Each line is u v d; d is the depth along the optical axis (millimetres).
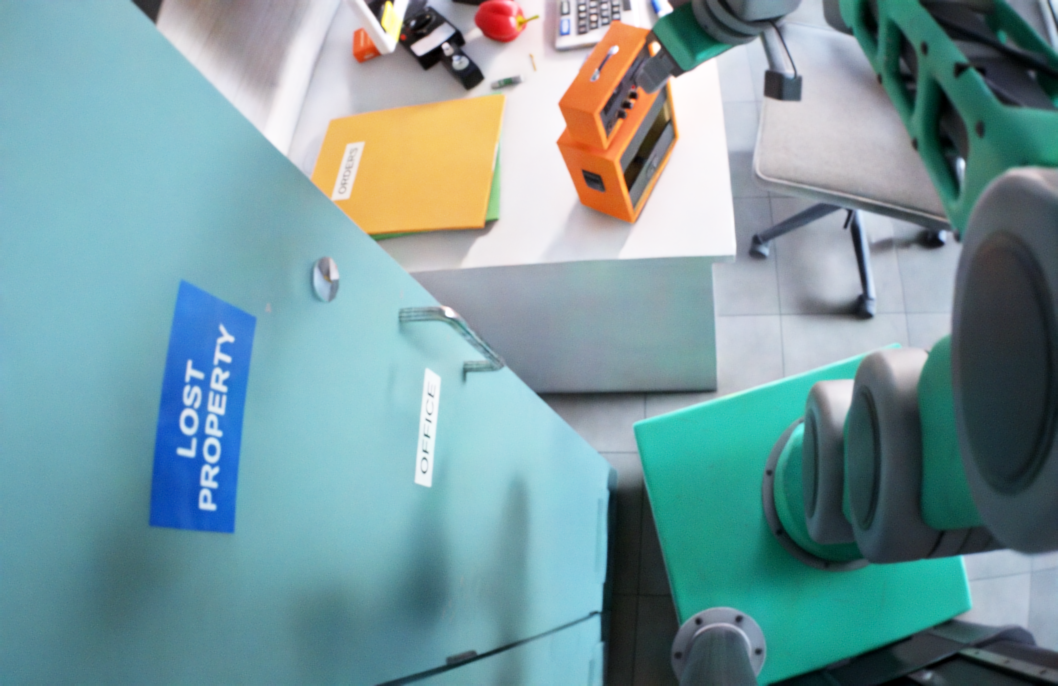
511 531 719
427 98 1042
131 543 224
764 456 608
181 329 263
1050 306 106
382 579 436
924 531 238
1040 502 111
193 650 250
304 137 1095
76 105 190
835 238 1551
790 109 1168
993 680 307
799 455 506
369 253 435
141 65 221
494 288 1022
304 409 359
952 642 435
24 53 156
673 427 639
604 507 1252
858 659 526
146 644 222
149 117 232
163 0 579
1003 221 129
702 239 844
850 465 305
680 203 867
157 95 235
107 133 209
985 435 142
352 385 412
